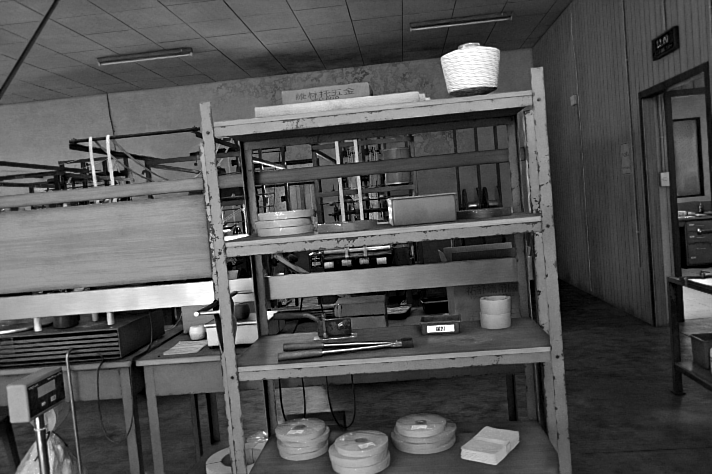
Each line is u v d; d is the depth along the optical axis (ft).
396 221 6.207
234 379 6.038
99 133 32.710
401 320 8.993
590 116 22.424
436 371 7.654
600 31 20.614
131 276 7.693
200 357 7.825
